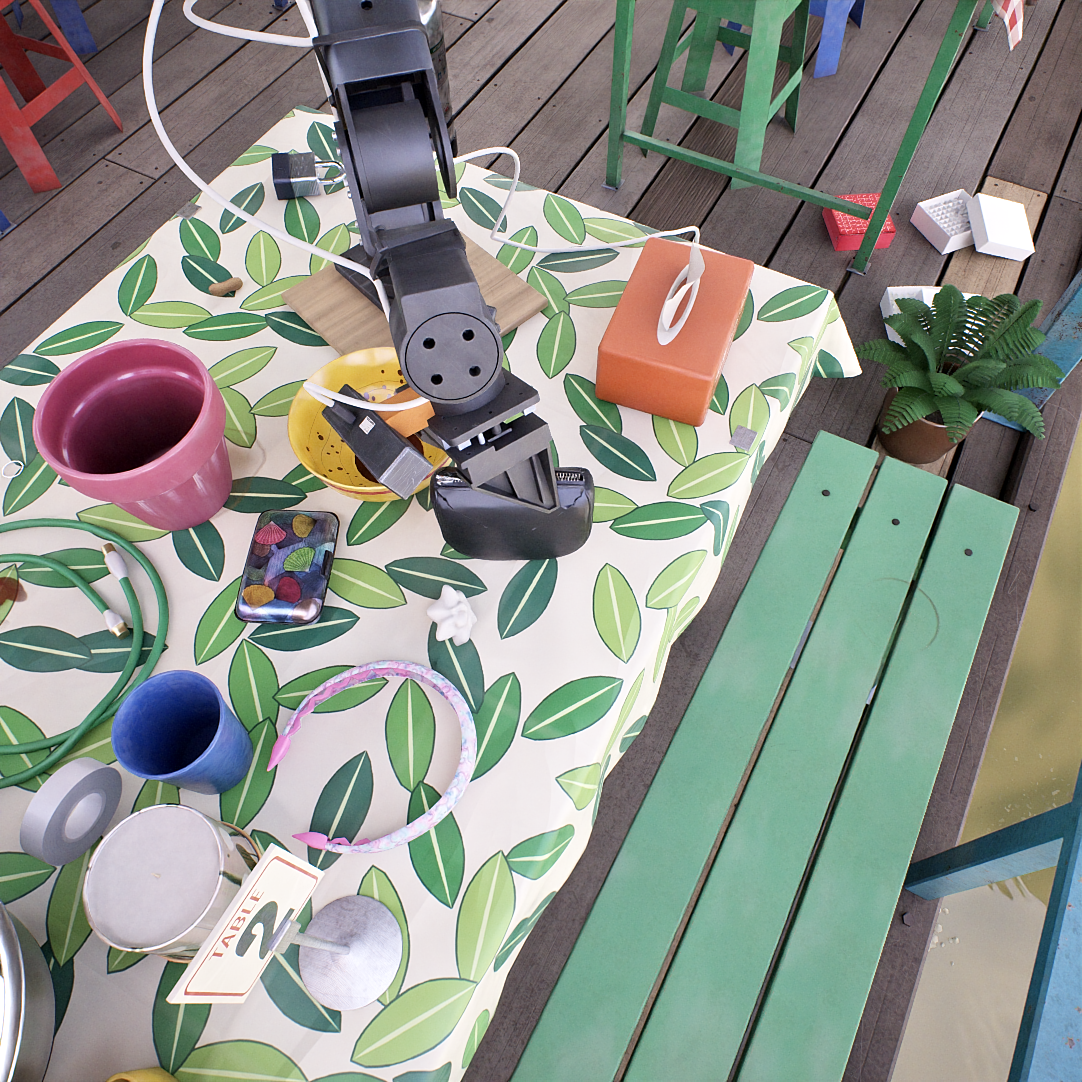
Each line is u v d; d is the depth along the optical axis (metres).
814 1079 0.784
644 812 0.907
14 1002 0.453
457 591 0.682
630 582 0.713
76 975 0.571
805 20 1.923
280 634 0.695
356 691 0.669
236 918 0.362
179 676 0.582
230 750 0.587
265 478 0.773
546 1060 0.795
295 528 0.722
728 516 0.779
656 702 1.422
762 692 0.972
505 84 2.307
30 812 0.558
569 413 0.805
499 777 0.633
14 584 0.721
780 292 0.880
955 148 2.138
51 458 0.633
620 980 0.827
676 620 0.753
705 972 0.830
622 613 0.699
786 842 0.889
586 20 2.456
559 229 0.934
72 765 0.582
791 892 0.865
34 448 0.794
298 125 1.036
